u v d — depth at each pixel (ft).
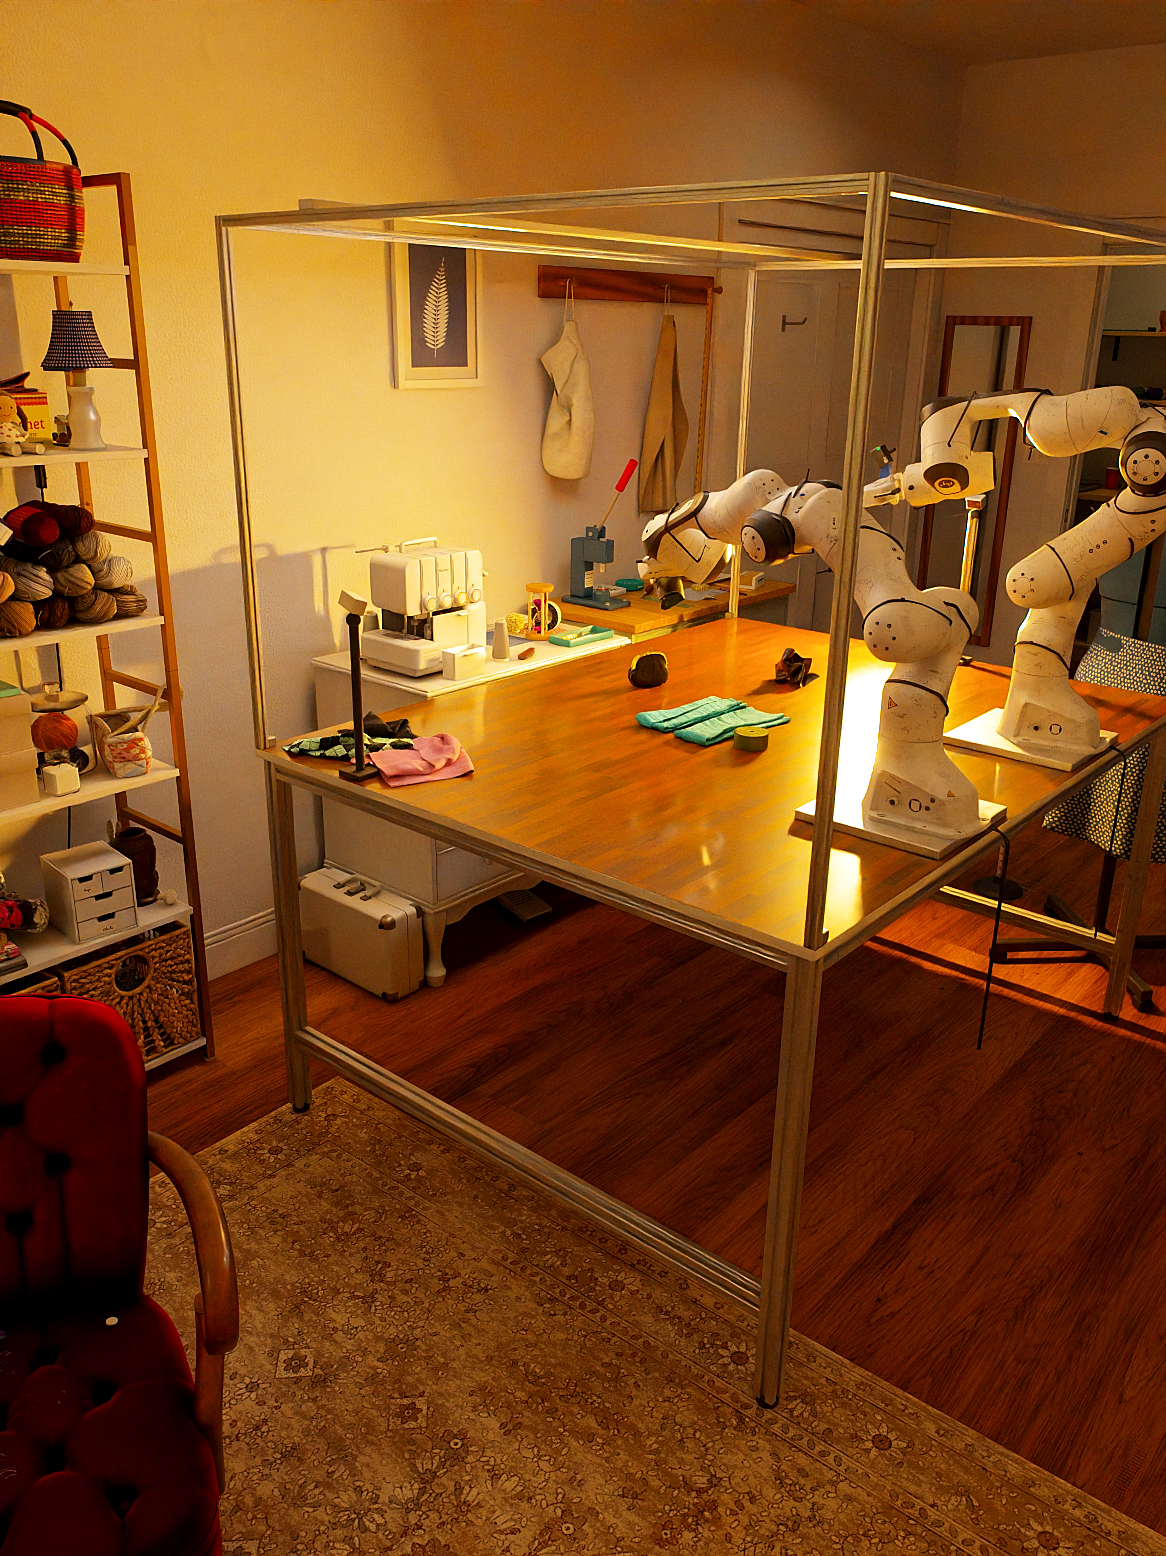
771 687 9.940
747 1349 7.167
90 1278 5.414
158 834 10.371
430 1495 6.238
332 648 11.300
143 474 9.516
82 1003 5.373
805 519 7.150
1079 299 17.118
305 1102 9.259
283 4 9.479
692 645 11.204
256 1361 7.019
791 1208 6.313
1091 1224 8.256
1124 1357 7.187
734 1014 10.698
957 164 17.785
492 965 11.437
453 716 9.055
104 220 8.839
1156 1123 9.328
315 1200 8.317
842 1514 6.179
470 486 12.120
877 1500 6.257
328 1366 6.995
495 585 12.706
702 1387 6.904
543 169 11.869
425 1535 6.032
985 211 5.404
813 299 15.997
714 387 14.632
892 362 18.168
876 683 10.110
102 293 8.951
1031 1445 6.607
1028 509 18.350
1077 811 11.156
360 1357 7.060
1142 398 21.306
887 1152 8.940
